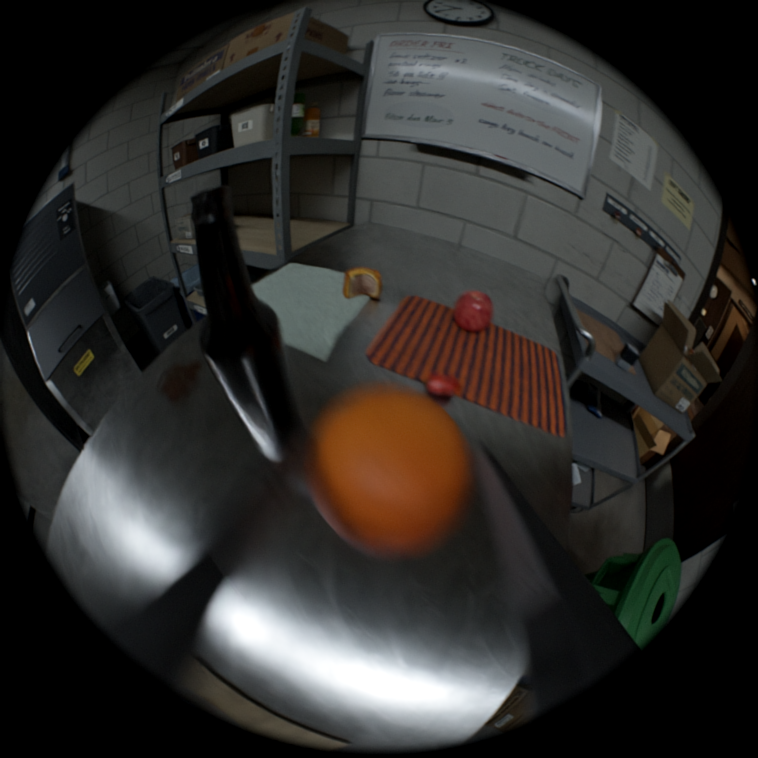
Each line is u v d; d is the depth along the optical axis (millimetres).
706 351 335
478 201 765
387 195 887
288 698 67
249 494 64
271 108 411
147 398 306
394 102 562
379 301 540
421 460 95
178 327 1277
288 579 192
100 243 801
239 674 77
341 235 825
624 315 726
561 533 235
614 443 777
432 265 711
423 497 90
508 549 60
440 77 421
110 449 226
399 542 90
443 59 343
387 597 191
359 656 134
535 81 278
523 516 62
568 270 767
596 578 369
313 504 257
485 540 239
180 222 834
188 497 227
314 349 420
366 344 443
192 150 577
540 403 389
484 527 250
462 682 98
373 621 169
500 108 446
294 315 479
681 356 369
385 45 330
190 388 336
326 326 464
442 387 366
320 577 200
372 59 403
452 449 104
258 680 79
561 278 718
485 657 124
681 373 388
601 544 838
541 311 624
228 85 359
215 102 496
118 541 140
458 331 495
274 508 72
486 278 707
